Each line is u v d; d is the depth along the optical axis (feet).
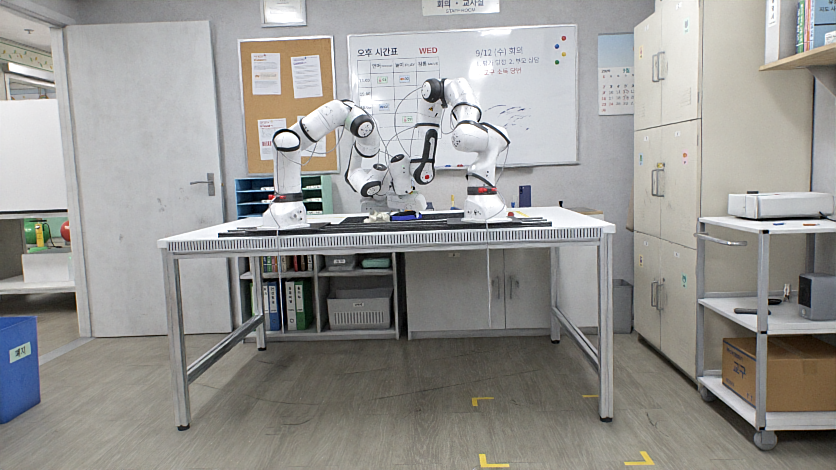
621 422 8.176
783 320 7.390
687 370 9.377
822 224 7.191
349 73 13.309
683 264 9.389
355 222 9.703
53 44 13.116
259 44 13.331
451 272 12.260
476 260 12.215
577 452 7.372
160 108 13.089
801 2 7.671
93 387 10.379
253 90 13.437
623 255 13.549
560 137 13.294
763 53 8.584
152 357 11.995
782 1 7.896
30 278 16.961
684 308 9.409
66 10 13.003
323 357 11.559
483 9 13.100
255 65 13.379
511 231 7.843
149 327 13.586
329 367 10.949
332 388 9.875
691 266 9.089
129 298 13.519
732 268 8.912
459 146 8.038
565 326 10.471
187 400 8.500
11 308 17.317
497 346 11.843
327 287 13.559
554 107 13.232
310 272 12.739
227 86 13.492
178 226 13.350
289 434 8.190
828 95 8.331
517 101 13.248
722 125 8.707
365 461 7.344
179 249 8.045
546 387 9.561
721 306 8.201
